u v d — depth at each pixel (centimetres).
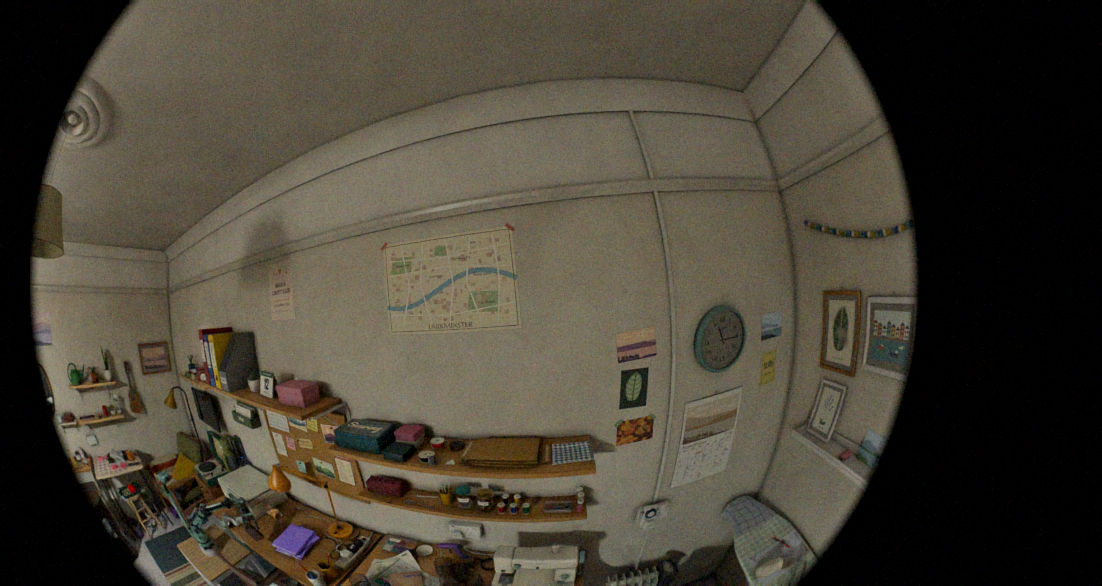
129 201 75.2
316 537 94.0
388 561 88.7
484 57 75.2
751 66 48.1
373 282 114.0
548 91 92.1
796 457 45.3
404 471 109.5
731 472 71.6
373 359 113.4
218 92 54.1
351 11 46.5
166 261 186.5
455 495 102.1
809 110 33.3
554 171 97.7
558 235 97.0
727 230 80.0
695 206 83.9
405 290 110.2
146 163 60.8
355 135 110.0
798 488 33.9
